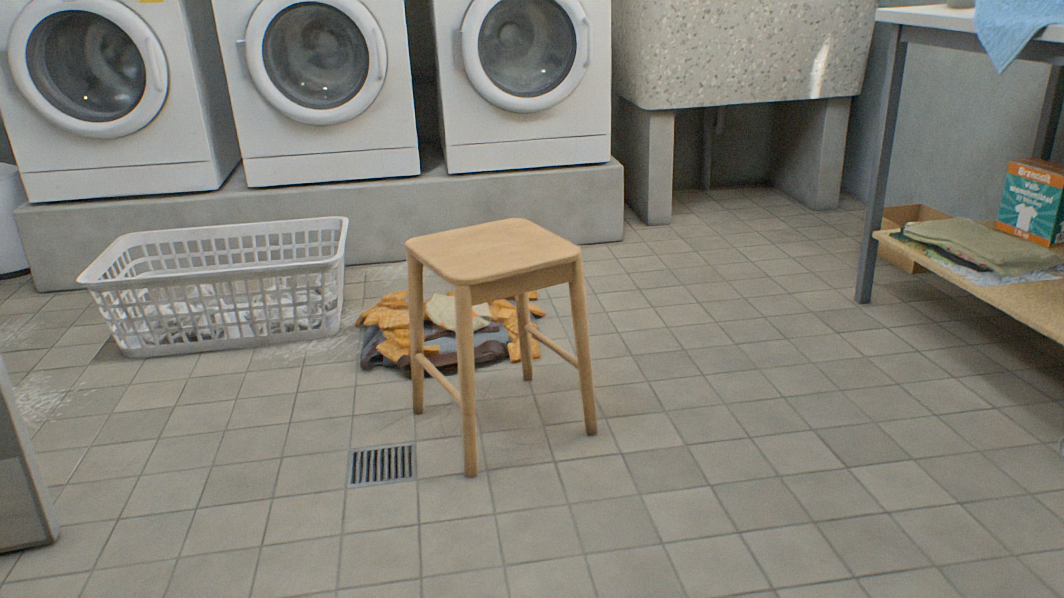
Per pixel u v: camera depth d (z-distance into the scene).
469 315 1.604
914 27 2.099
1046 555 1.457
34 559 1.550
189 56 2.624
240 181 2.961
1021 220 2.264
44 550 1.572
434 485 1.708
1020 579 1.405
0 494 1.515
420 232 2.945
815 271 2.739
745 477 1.694
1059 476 1.664
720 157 3.719
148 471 1.801
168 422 1.992
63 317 2.621
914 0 2.981
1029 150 2.502
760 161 3.759
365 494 1.690
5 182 2.889
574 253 1.682
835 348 2.215
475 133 2.846
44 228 2.732
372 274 2.874
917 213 2.939
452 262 1.658
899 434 1.821
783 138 3.567
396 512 1.631
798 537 1.518
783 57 3.021
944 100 2.867
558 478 1.716
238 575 1.483
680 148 3.671
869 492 1.637
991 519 1.550
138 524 1.633
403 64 2.736
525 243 1.750
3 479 1.505
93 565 1.528
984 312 2.390
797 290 2.594
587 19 2.696
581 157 2.943
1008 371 2.069
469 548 1.523
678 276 2.744
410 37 3.300
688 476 1.704
